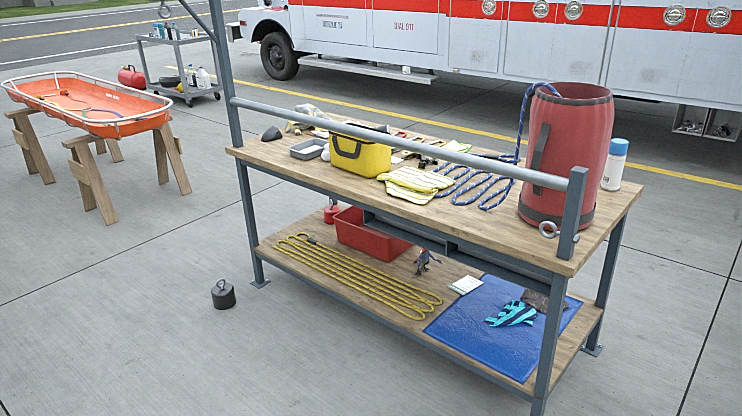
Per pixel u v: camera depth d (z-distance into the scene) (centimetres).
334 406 215.1
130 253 331.6
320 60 674.8
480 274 253.3
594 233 169.8
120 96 415.1
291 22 692.9
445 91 672.2
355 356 241.1
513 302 230.1
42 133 567.5
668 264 300.2
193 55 974.5
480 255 189.1
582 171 142.5
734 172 413.1
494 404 213.3
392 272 257.4
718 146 465.0
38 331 265.0
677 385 219.1
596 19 422.0
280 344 250.2
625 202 188.9
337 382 227.0
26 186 435.8
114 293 292.7
